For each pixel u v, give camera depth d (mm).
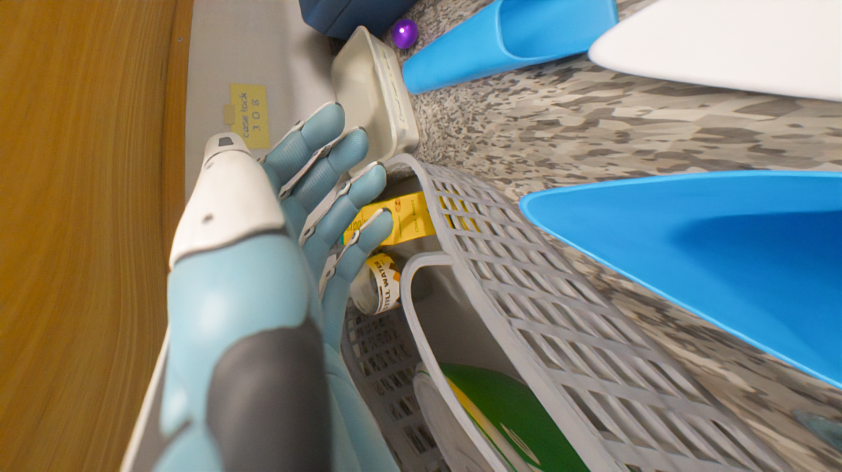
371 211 254
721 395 202
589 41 210
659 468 168
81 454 91
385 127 393
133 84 160
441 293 277
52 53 57
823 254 174
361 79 451
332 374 54
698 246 170
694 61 178
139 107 186
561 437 207
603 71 209
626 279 208
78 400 80
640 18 186
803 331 151
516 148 227
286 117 433
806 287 166
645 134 201
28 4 52
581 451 156
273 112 429
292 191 116
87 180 79
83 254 72
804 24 169
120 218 124
